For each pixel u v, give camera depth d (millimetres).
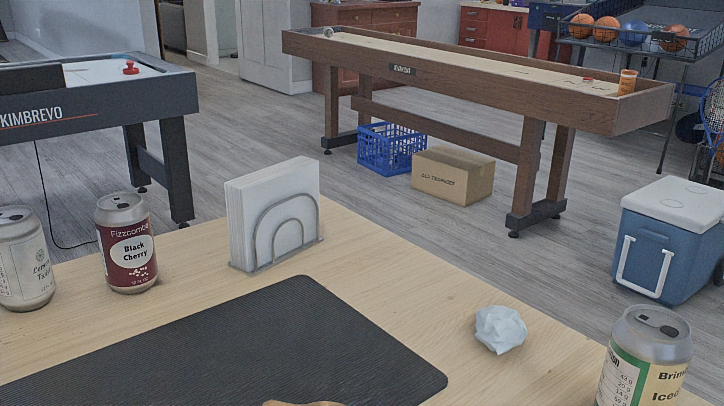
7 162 3790
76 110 2347
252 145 4183
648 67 5541
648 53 3675
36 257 678
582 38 4083
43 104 2261
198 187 3439
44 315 691
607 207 3261
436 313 710
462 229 2975
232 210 760
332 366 612
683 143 4407
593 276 2559
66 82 2501
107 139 4270
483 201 3312
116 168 3713
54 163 3784
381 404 561
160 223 2984
